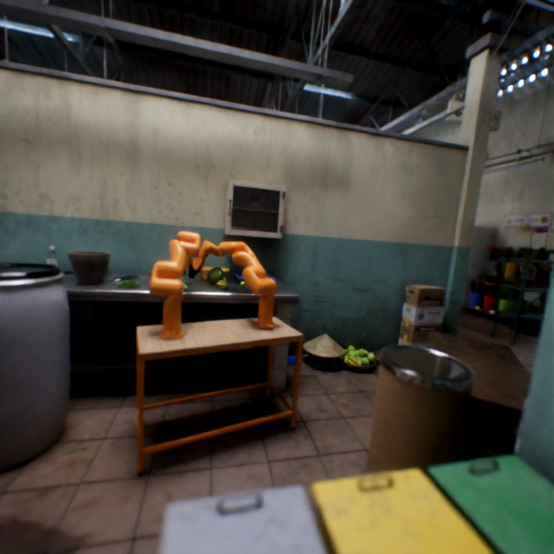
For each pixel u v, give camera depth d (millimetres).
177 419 1830
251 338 1602
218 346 1483
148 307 2555
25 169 2202
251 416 1917
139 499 1277
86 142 2268
